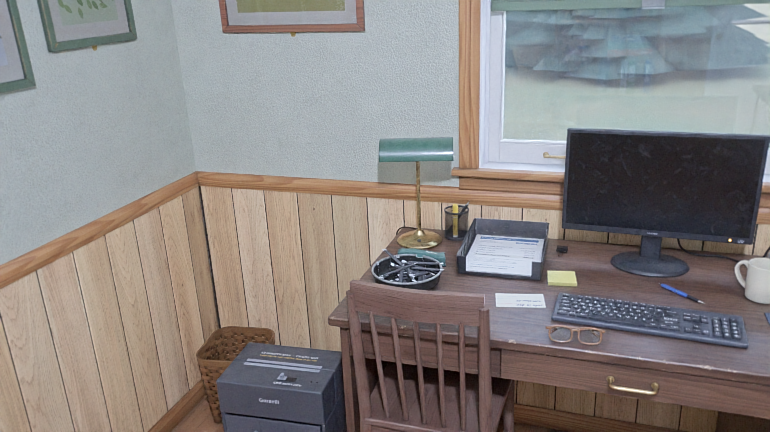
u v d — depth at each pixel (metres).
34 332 1.883
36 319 1.886
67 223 1.965
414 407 1.842
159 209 2.364
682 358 1.493
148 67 2.252
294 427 2.001
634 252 2.015
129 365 2.274
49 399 1.954
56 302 1.950
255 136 2.420
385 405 1.782
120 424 2.255
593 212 1.944
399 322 1.692
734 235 1.832
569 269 1.948
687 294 1.754
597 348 1.544
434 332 1.649
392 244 2.179
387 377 1.983
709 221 1.842
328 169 2.372
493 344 1.608
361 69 2.205
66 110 1.931
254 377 2.020
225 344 2.646
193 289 2.595
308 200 2.443
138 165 2.240
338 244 2.467
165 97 2.348
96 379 2.130
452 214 2.155
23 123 1.796
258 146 2.430
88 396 2.102
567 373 1.583
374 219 2.384
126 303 2.235
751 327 1.607
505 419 2.106
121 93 2.139
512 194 2.181
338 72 2.234
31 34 1.800
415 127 2.215
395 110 2.217
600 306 1.692
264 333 2.608
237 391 2.007
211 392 2.464
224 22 2.282
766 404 1.458
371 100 2.231
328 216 2.439
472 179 2.202
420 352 1.653
